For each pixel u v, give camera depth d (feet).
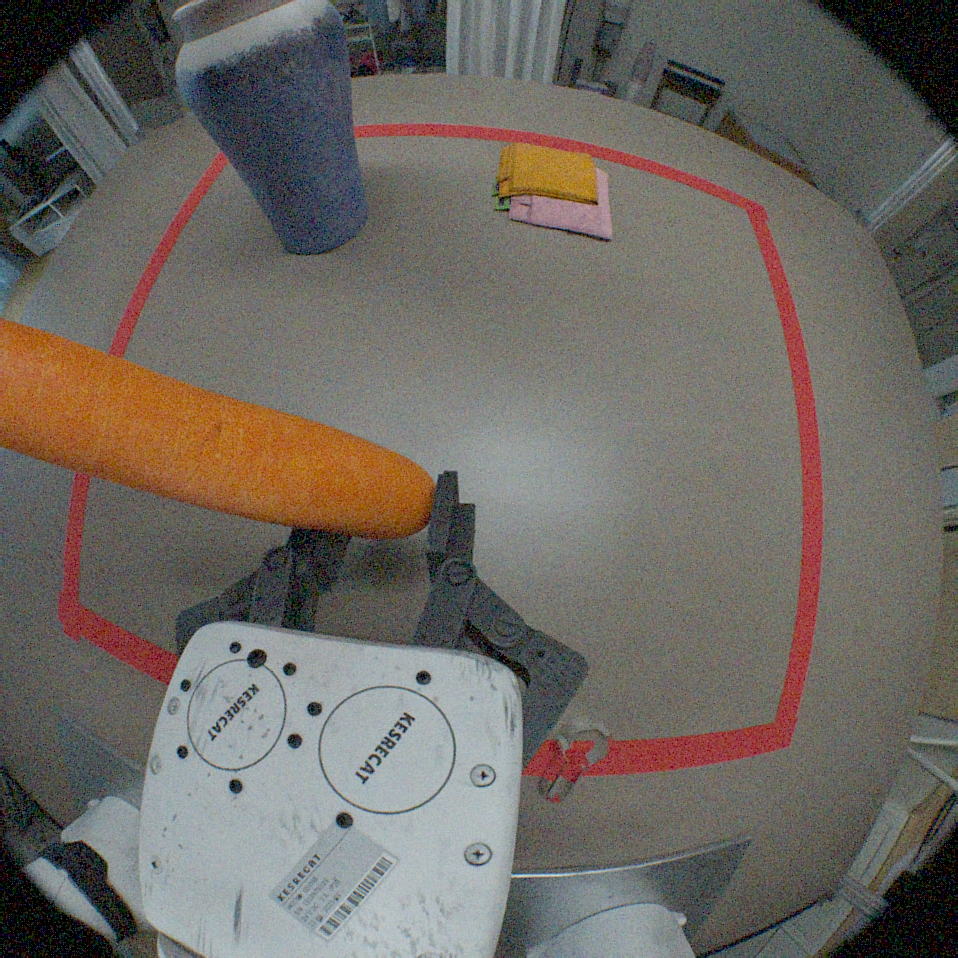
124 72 1.643
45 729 0.721
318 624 0.874
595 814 0.799
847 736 0.817
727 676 0.869
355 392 0.968
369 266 1.034
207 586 0.876
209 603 0.368
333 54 0.443
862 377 1.052
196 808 0.169
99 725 0.766
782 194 1.222
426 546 0.396
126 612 0.847
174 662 0.833
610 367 0.998
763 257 1.113
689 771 0.820
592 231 1.046
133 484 0.202
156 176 1.155
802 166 2.721
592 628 0.889
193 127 1.234
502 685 0.273
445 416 0.963
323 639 0.300
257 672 0.267
